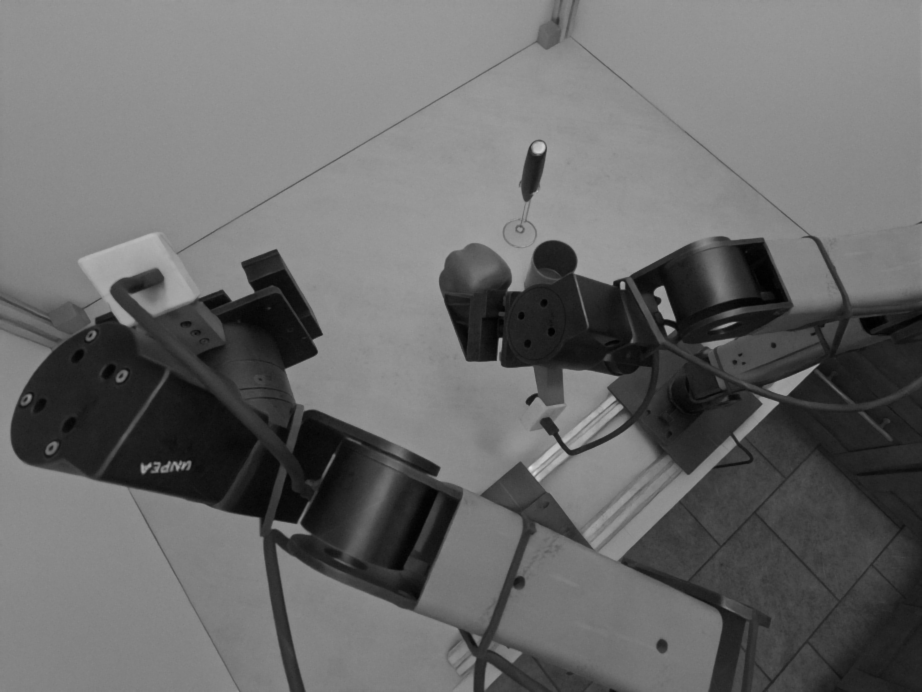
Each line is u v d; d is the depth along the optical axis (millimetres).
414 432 768
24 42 516
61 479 615
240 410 163
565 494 740
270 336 295
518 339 333
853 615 1374
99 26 547
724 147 943
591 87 1030
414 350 816
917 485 1234
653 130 992
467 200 924
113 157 669
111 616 537
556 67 1049
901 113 686
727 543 1434
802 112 790
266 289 275
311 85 786
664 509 738
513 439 767
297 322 301
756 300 304
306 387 791
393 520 199
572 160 962
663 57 930
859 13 656
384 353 814
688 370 653
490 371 806
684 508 1467
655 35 916
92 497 645
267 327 292
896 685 1105
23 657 420
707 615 243
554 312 310
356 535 193
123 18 556
